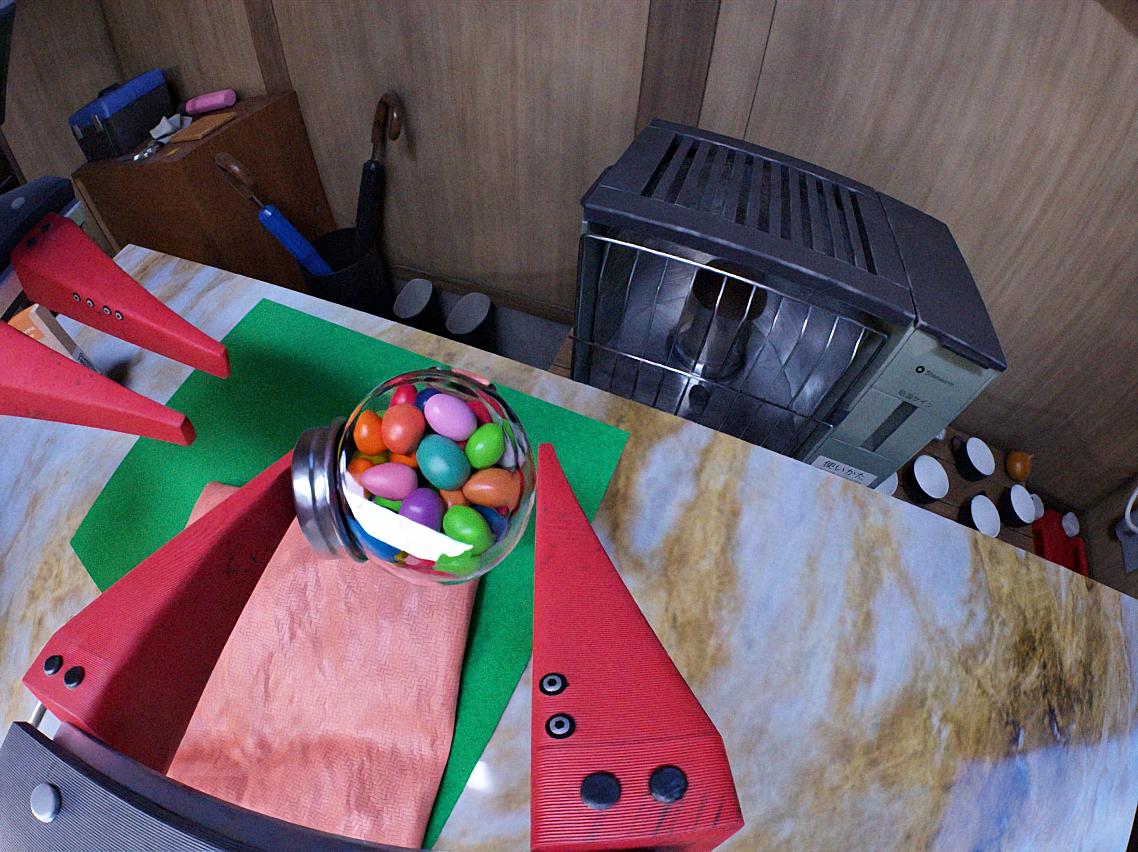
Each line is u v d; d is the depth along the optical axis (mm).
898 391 426
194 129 726
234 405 376
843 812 200
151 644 51
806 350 633
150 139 781
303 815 175
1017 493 692
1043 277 500
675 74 578
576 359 613
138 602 55
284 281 1053
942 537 315
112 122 656
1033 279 516
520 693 260
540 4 548
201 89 845
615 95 648
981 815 168
